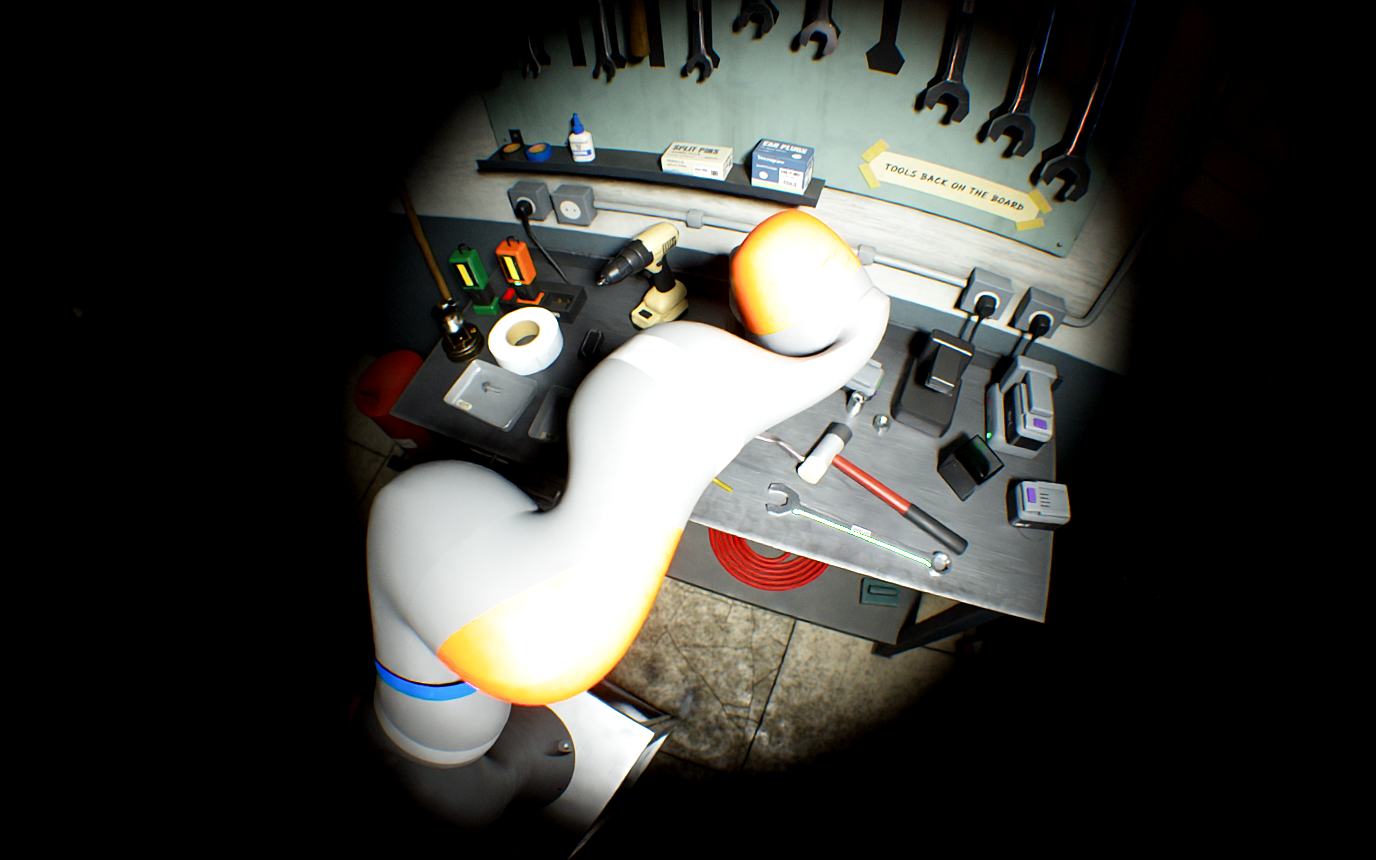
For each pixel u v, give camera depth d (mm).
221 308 2688
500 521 325
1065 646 1019
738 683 1546
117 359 2096
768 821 1305
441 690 366
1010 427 853
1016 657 1232
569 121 872
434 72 841
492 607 292
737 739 1453
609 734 859
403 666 364
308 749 1428
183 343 2325
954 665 1498
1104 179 558
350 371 2346
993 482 882
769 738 1446
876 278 977
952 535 815
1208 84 325
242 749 1395
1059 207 645
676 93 756
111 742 895
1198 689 1235
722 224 985
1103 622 822
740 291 477
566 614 300
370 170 1173
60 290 1484
